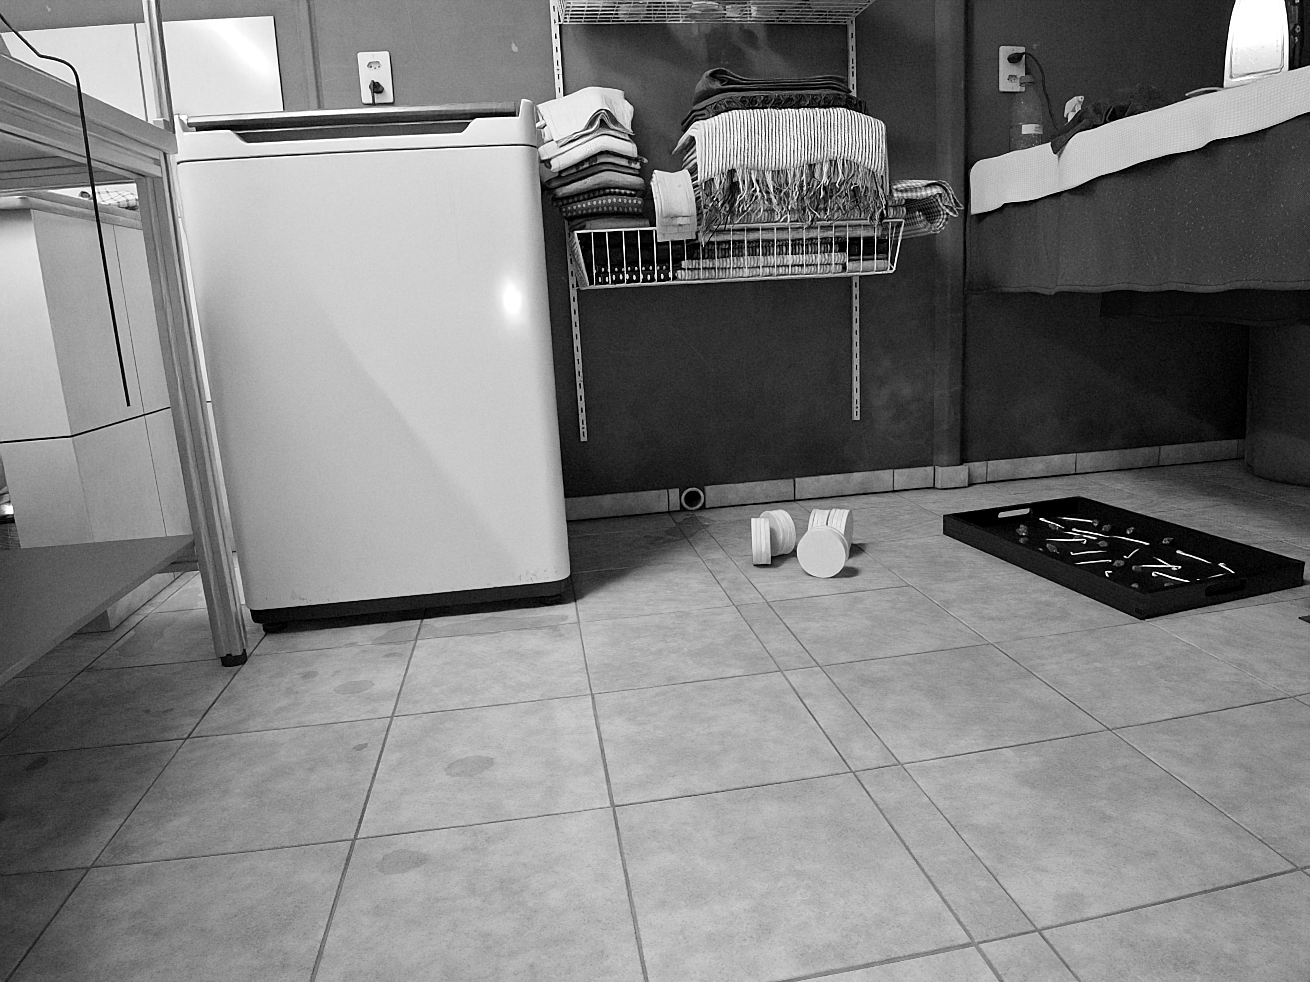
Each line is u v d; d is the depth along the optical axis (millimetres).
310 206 1401
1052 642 1341
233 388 1444
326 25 1917
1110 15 2210
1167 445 2518
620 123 1785
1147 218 1581
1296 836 827
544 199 2083
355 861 889
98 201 1812
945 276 2271
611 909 801
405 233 1436
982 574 1680
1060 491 2300
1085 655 1285
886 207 1899
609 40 2026
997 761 1014
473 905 815
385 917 802
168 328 1290
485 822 953
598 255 1865
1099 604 1485
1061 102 2240
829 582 1685
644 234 1874
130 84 1866
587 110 1807
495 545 1579
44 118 934
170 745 1155
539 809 973
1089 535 1868
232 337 1426
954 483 2389
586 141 1790
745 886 824
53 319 1485
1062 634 1369
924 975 697
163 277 1279
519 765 1070
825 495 2365
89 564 1246
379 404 1490
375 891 840
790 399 2297
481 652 1433
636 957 738
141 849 918
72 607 1050
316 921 798
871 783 987
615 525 2206
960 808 927
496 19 1975
